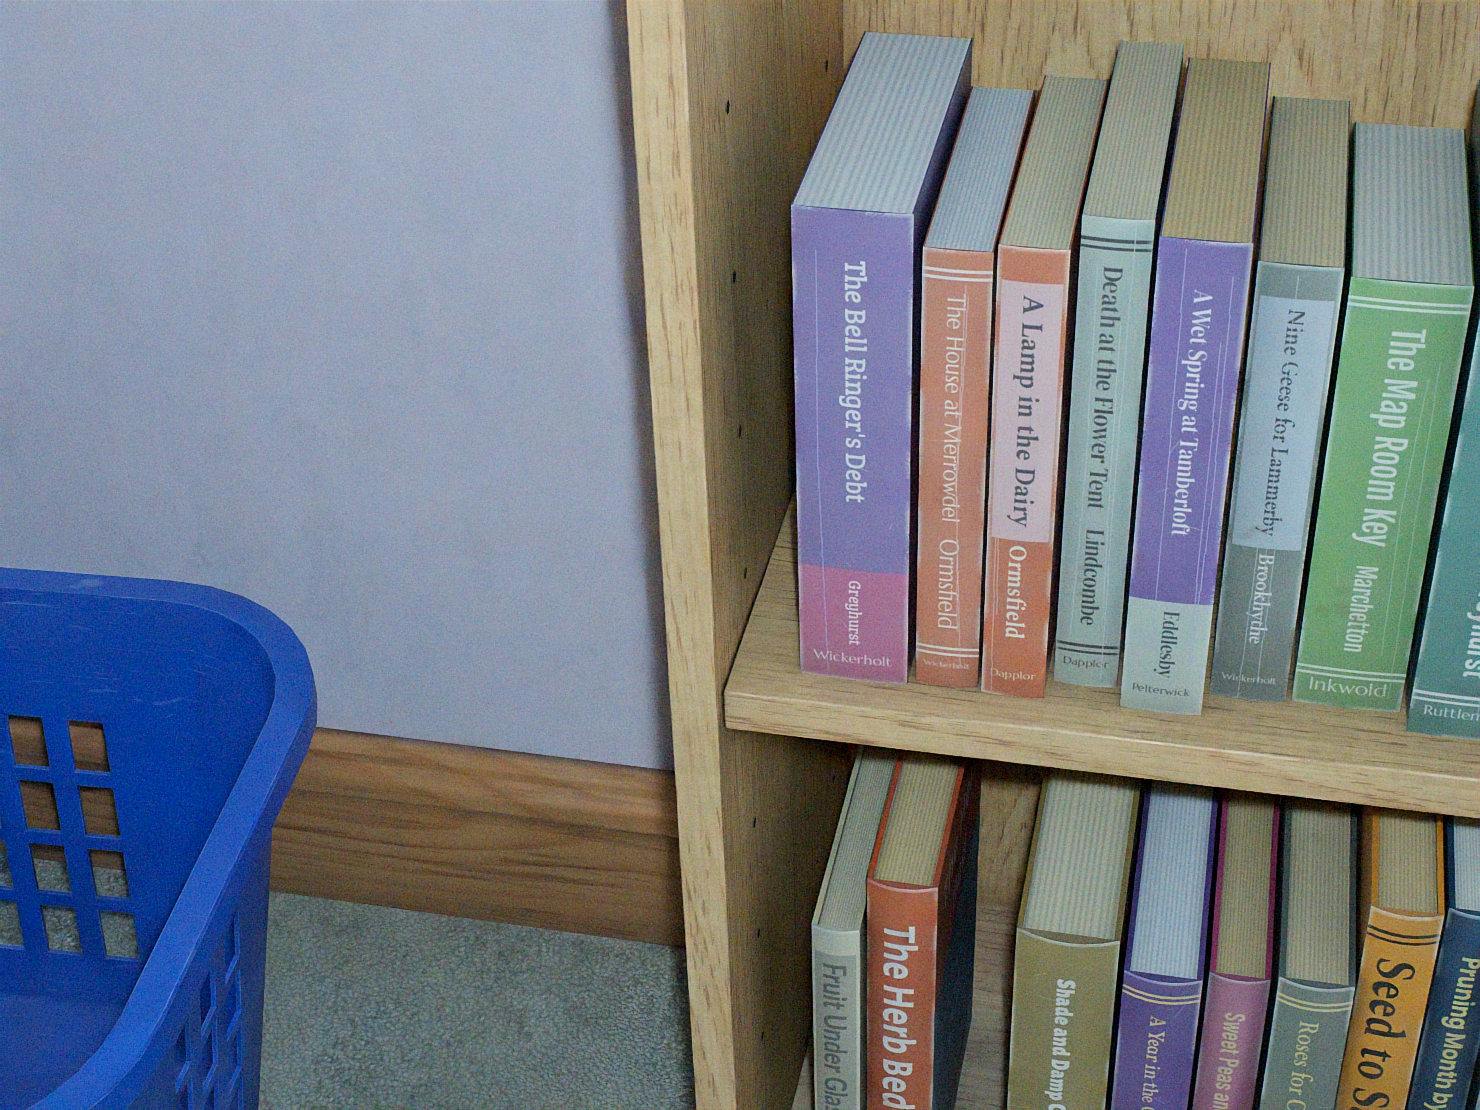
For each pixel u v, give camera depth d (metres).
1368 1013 0.934
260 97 1.109
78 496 1.283
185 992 0.995
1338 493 0.803
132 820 1.270
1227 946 0.959
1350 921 0.947
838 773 1.199
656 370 0.787
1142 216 0.755
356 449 1.222
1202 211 0.757
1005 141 0.824
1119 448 0.806
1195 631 0.832
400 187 1.122
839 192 0.770
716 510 0.832
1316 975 0.929
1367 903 0.922
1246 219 0.752
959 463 0.812
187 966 0.996
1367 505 0.803
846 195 0.768
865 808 1.033
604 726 1.301
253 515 1.264
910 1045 1.010
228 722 1.214
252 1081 1.230
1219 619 0.843
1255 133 0.799
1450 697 0.830
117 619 1.209
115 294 1.196
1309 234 0.769
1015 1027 0.979
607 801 1.314
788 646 0.893
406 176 1.118
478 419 1.194
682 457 0.806
